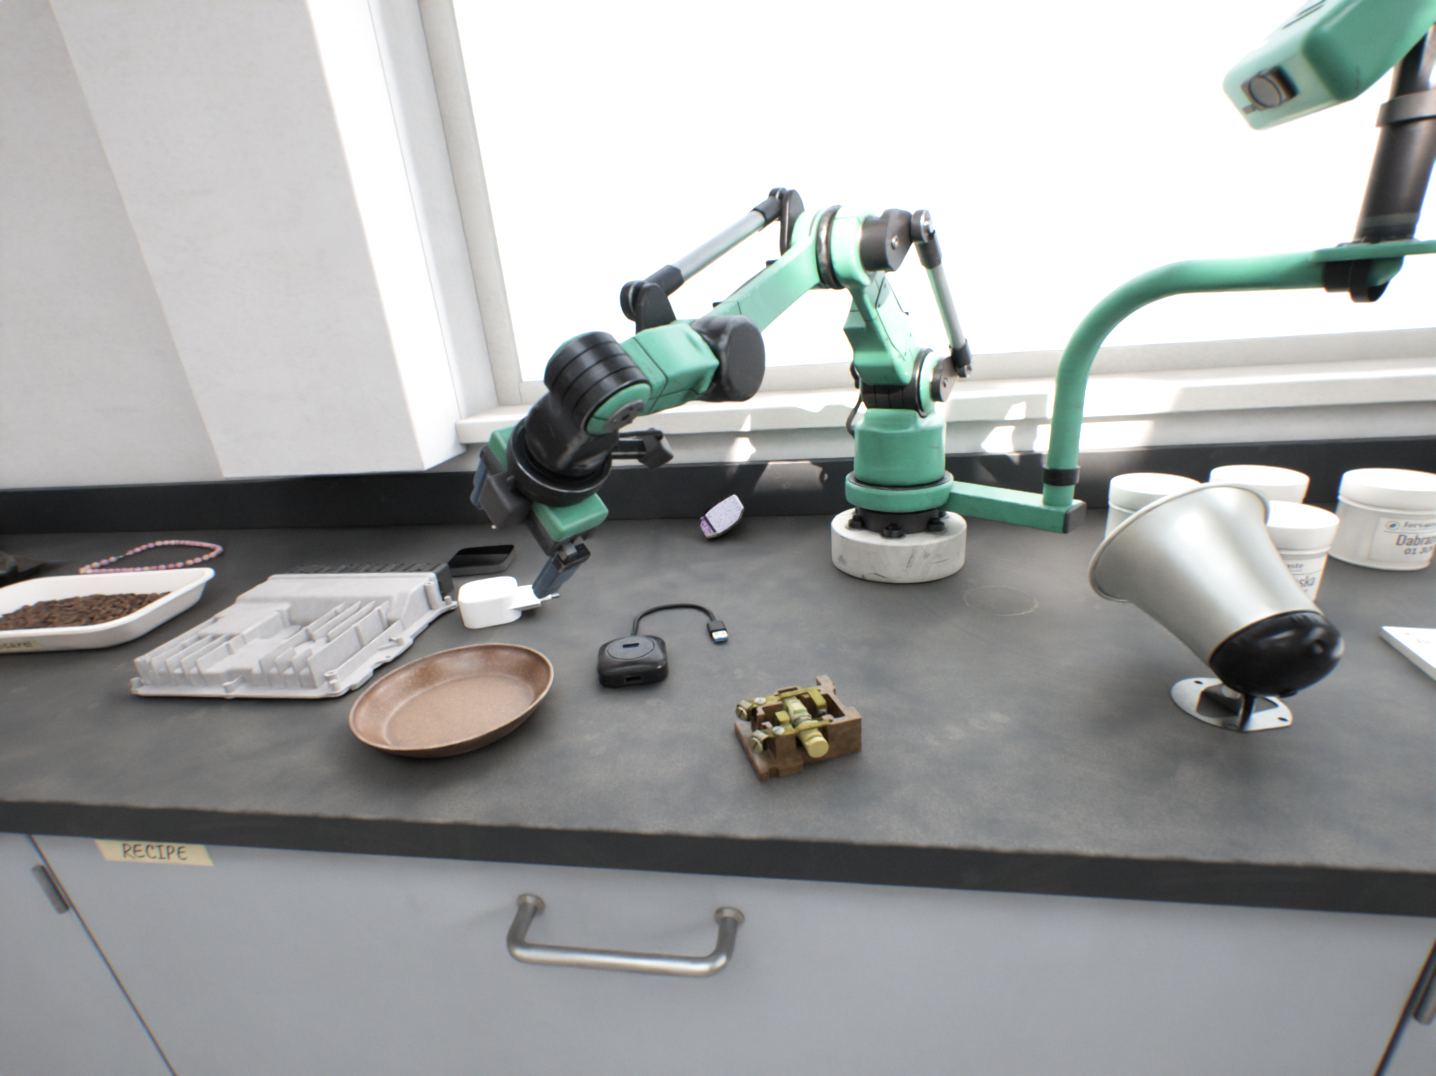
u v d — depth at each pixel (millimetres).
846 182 918
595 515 401
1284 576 435
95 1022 623
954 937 434
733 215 953
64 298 992
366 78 786
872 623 629
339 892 502
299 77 726
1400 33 346
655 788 438
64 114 891
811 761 450
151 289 968
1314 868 349
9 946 593
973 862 378
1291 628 409
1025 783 418
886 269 513
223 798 460
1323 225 863
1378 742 430
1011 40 835
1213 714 468
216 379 877
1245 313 912
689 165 936
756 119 904
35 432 1089
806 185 926
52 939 580
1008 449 888
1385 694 475
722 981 481
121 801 465
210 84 741
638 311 404
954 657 562
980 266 934
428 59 911
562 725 512
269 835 452
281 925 527
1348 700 472
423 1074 580
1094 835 376
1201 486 462
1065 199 891
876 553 701
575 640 640
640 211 967
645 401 337
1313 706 468
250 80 733
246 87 737
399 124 846
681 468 939
